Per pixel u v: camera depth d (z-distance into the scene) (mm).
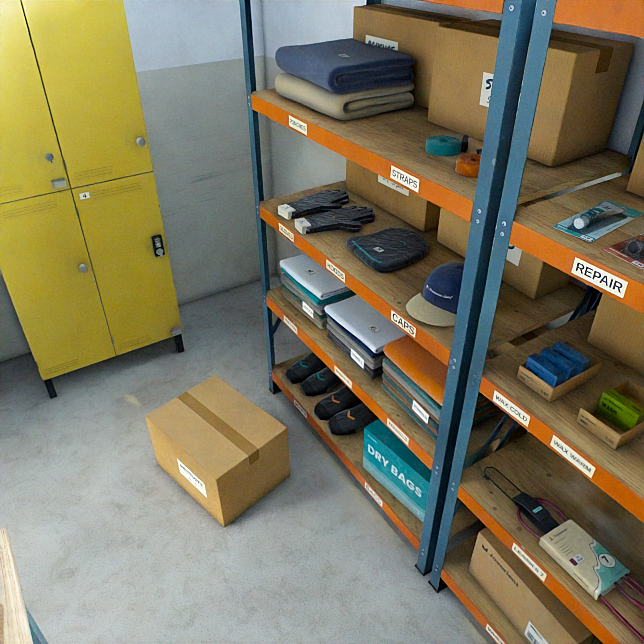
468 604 1670
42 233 2160
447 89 1478
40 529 2008
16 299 2229
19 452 2296
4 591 991
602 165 1305
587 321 1461
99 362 2755
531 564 1352
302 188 2812
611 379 1281
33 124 1963
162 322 2645
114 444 2330
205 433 2024
